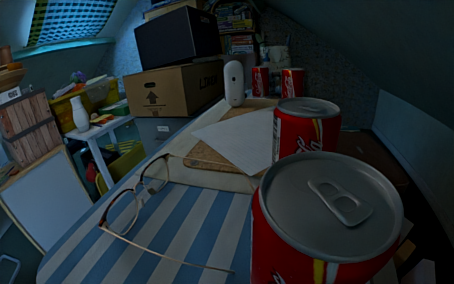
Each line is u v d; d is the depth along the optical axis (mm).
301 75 462
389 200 57
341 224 52
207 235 178
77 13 1521
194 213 207
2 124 492
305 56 2176
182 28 923
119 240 168
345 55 1897
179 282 131
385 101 1882
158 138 1154
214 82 1274
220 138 370
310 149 146
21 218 554
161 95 961
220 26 2005
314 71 2233
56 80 2386
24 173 600
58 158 832
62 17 1362
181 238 175
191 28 919
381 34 709
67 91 918
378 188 64
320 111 147
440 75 493
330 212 58
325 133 138
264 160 287
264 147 325
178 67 857
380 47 876
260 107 547
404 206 1023
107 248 156
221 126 427
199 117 514
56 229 775
